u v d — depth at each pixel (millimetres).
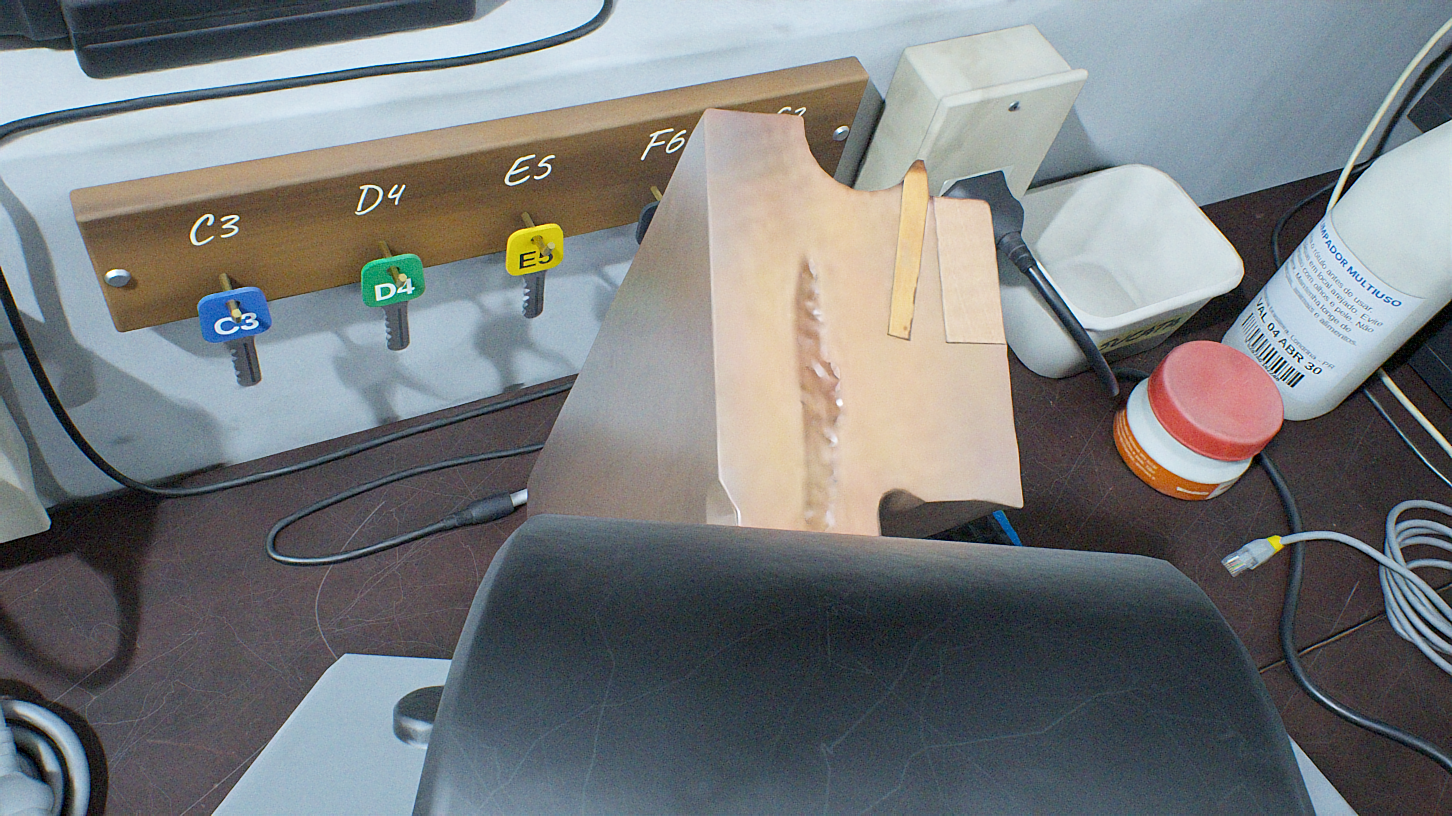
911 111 513
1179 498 602
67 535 494
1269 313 625
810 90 482
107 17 375
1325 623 578
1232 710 55
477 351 551
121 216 386
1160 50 598
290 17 405
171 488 507
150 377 472
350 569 507
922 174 157
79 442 468
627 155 466
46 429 471
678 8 468
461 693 55
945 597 62
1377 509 625
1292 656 556
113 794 442
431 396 564
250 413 517
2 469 418
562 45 443
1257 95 678
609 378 218
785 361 144
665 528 69
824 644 58
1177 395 574
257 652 480
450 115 430
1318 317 598
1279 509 614
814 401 144
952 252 154
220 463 536
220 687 470
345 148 417
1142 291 678
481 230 464
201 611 486
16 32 384
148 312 425
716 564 64
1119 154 664
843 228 152
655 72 457
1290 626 566
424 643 494
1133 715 55
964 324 152
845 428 144
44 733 450
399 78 418
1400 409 670
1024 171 553
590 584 61
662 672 56
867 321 149
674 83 466
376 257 451
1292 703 550
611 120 449
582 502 250
